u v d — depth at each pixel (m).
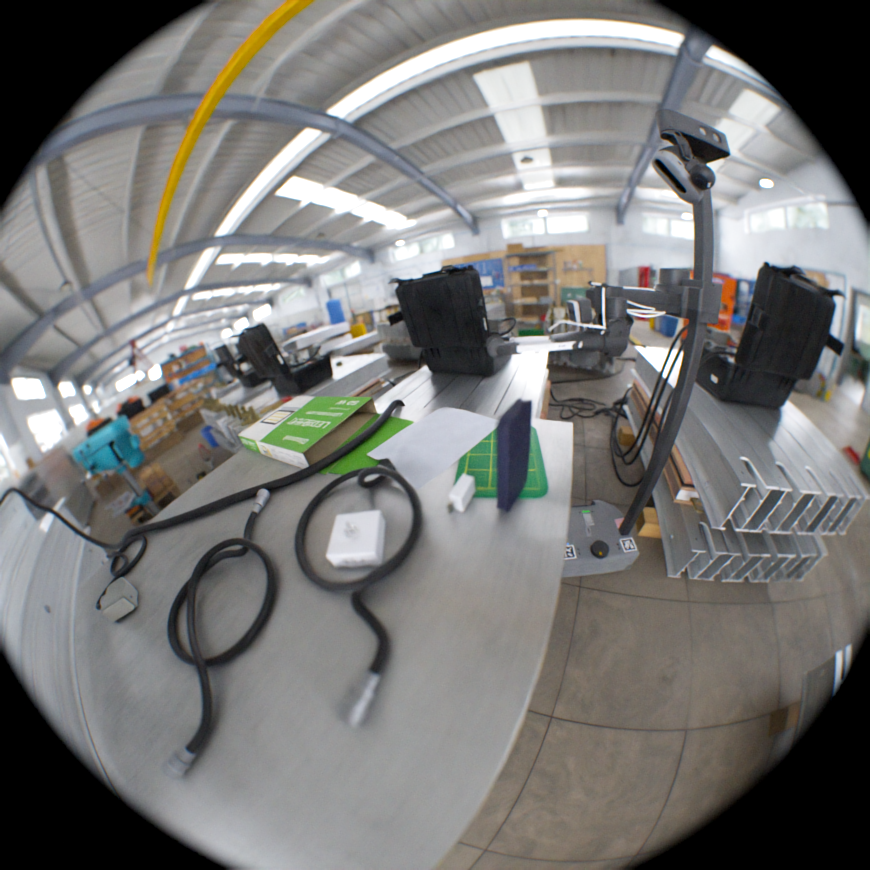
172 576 0.305
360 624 0.256
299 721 0.144
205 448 2.397
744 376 0.531
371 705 0.168
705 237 0.253
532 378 1.229
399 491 0.466
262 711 0.146
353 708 0.150
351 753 0.120
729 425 0.525
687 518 0.601
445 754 0.119
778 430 0.407
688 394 0.449
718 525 0.431
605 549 0.727
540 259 4.971
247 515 0.455
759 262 2.503
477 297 1.009
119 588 0.217
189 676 0.156
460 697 0.171
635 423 1.402
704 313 0.328
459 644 0.223
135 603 0.226
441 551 0.340
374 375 2.259
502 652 0.206
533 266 4.837
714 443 0.525
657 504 0.868
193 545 0.380
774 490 0.306
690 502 0.636
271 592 0.285
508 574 0.289
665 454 0.552
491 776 0.093
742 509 0.389
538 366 1.376
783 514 0.281
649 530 0.830
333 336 6.738
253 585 0.306
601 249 4.148
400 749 0.126
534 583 0.269
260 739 0.114
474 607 0.259
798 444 0.317
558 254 4.702
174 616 0.228
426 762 0.113
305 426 0.660
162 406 2.768
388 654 0.220
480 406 1.047
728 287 1.552
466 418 0.665
